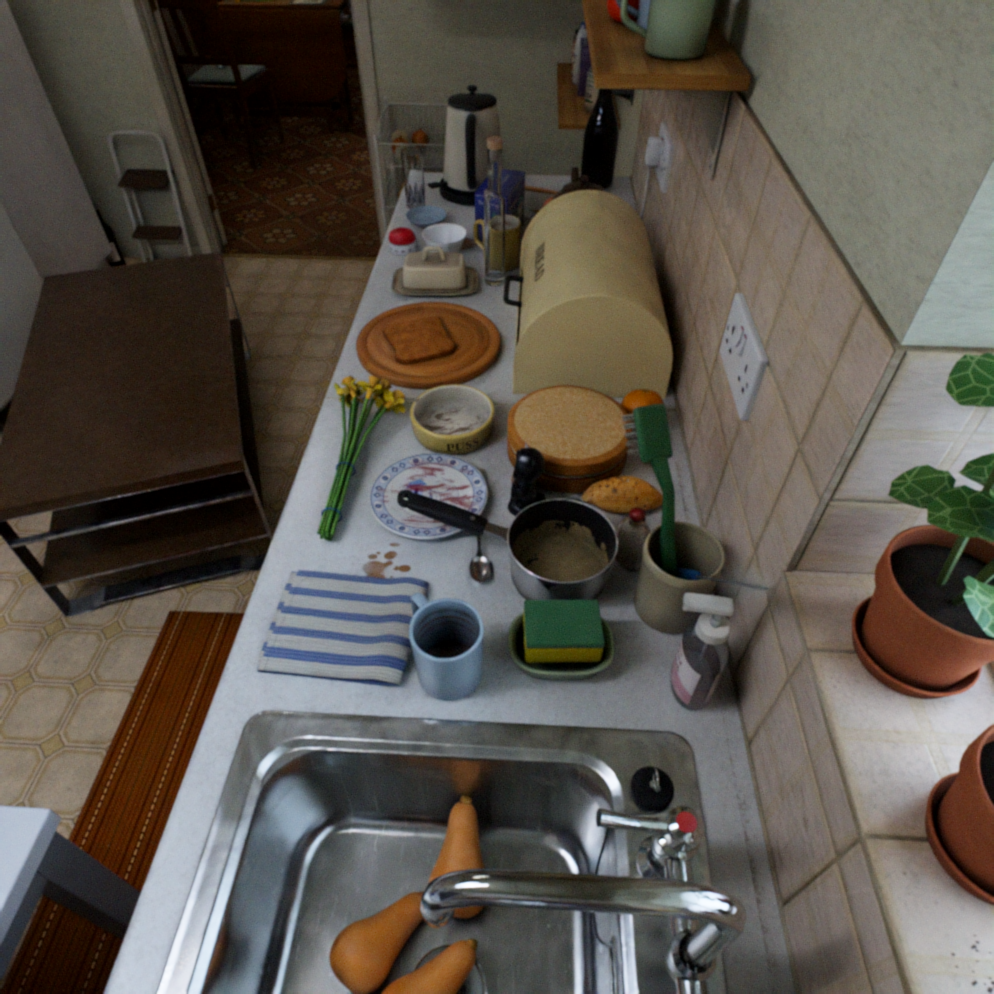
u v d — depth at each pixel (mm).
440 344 1235
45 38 2767
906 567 558
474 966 744
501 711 779
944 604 530
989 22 407
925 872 484
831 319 588
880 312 520
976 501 467
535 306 1127
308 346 2894
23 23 2734
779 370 705
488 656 828
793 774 629
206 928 628
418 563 927
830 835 554
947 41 449
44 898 1449
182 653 1860
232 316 3058
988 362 427
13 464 1742
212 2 3625
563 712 778
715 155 970
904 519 609
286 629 843
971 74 422
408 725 762
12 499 1656
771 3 796
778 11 771
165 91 2894
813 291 628
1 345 2432
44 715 1740
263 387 2695
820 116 645
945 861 473
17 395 1941
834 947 537
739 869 665
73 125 3003
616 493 961
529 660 783
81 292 2338
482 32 2669
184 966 607
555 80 2774
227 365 2042
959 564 559
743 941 623
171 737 1695
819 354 610
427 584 889
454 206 1722
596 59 877
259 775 729
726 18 987
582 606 796
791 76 723
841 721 562
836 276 582
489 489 1026
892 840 499
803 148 683
